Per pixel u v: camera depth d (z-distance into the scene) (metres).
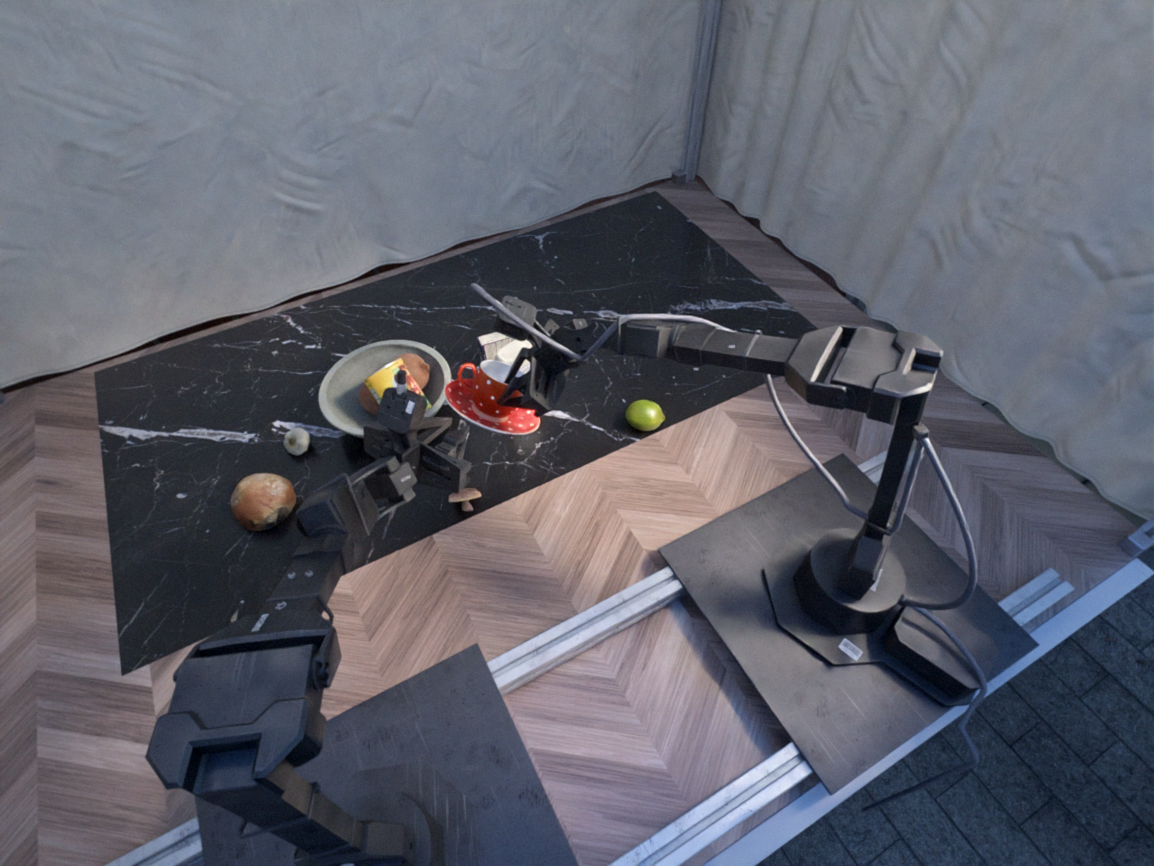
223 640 0.462
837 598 0.828
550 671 0.901
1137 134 0.840
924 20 1.045
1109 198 0.897
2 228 1.077
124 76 1.016
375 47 1.161
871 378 0.599
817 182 1.359
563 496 1.085
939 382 1.238
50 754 0.842
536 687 0.887
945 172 1.092
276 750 0.389
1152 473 0.990
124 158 1.100
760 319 1.359
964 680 0.788
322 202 1.311
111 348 1.308
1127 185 0.873
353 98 1.207
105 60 0.992
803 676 0.846
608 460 1.132
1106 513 1.048
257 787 0.396
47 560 1.023
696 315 1.371
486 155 1.415
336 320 1.378
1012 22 0.918
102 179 1.107
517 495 1.087
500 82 1.312
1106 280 0.951
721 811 0.761
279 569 1.006
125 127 1.067
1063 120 0.922
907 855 1.365
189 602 0.973
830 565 0.858
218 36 1.037
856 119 1.222
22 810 0.802
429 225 1.466
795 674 0.848
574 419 1.192
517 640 0.929
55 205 1.100
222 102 1.110
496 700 0.833
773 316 1.365
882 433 1.161
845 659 0.850
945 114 1.073
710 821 0.755
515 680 0.859
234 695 0.417
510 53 1.279
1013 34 0.923
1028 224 1.015
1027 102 0.951
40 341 1.230
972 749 0.780
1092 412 1.046
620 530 1.042
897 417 0.621
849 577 0.794
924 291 1.234
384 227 1.428
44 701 0.885
